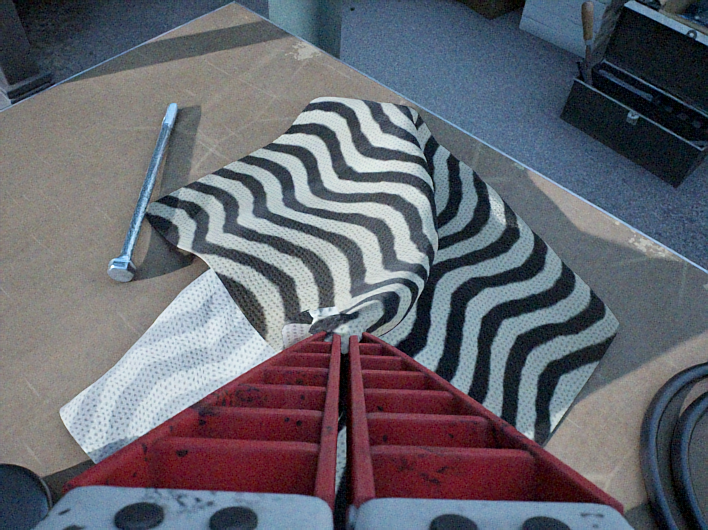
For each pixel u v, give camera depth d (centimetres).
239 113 33.5
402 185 26.8
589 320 25.2
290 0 45.1
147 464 7.3
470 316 24.1
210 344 22.2
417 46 173.8
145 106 33.4
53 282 25.8
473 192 28.7
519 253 26.5
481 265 25.9
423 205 25.7
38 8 177.0
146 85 34.6
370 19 181.8
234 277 23.4
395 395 10.2
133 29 171.9
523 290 25.5
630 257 28.5
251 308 22.8
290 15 46.1
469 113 155.7
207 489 7.5
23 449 21.3
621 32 149.7
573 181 141.9
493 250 26.5
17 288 25.5
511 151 147.3
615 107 143.3
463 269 25.7
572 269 27.8
